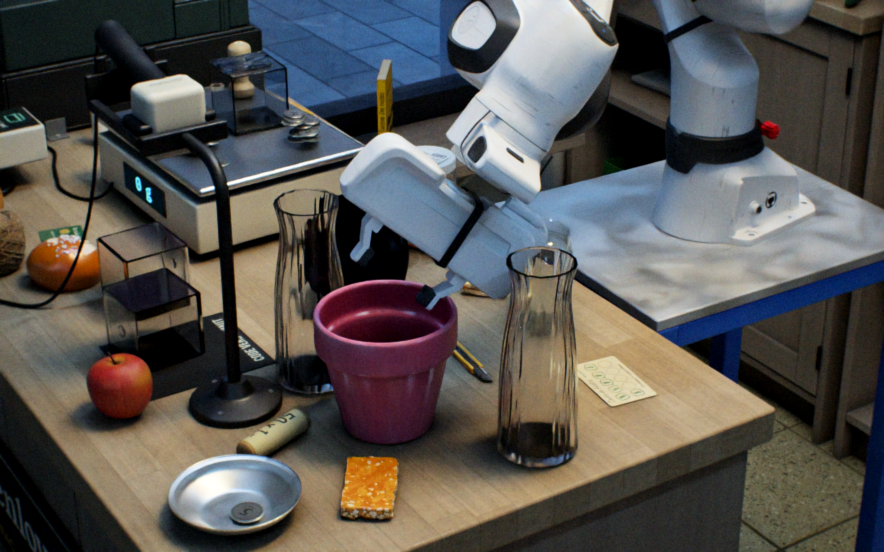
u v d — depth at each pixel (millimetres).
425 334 1680
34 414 1698
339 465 1609
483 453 1627
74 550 1903
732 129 2090
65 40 2335
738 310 2022
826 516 3101
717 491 1722
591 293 1929
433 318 1675
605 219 2206
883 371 2257
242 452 1601
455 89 3714
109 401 1655
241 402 1686
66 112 2372
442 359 1598
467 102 3746
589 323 1864
